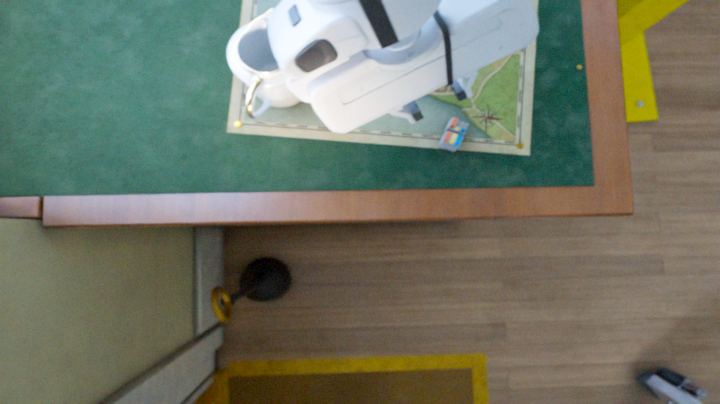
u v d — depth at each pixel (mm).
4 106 474
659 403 1082
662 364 1091
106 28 485
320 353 1063
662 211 1126
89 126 475
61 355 499
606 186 492
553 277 1101
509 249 1103
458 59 340
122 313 632
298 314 1070
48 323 480
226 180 475
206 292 946
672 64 1164
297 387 1050
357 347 1068
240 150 479
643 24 888
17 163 469
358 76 328
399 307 1080
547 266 1103
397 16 256
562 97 497
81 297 538
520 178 487
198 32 489
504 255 1101
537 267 1102
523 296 1094
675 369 1091
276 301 1071
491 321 1085
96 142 474
